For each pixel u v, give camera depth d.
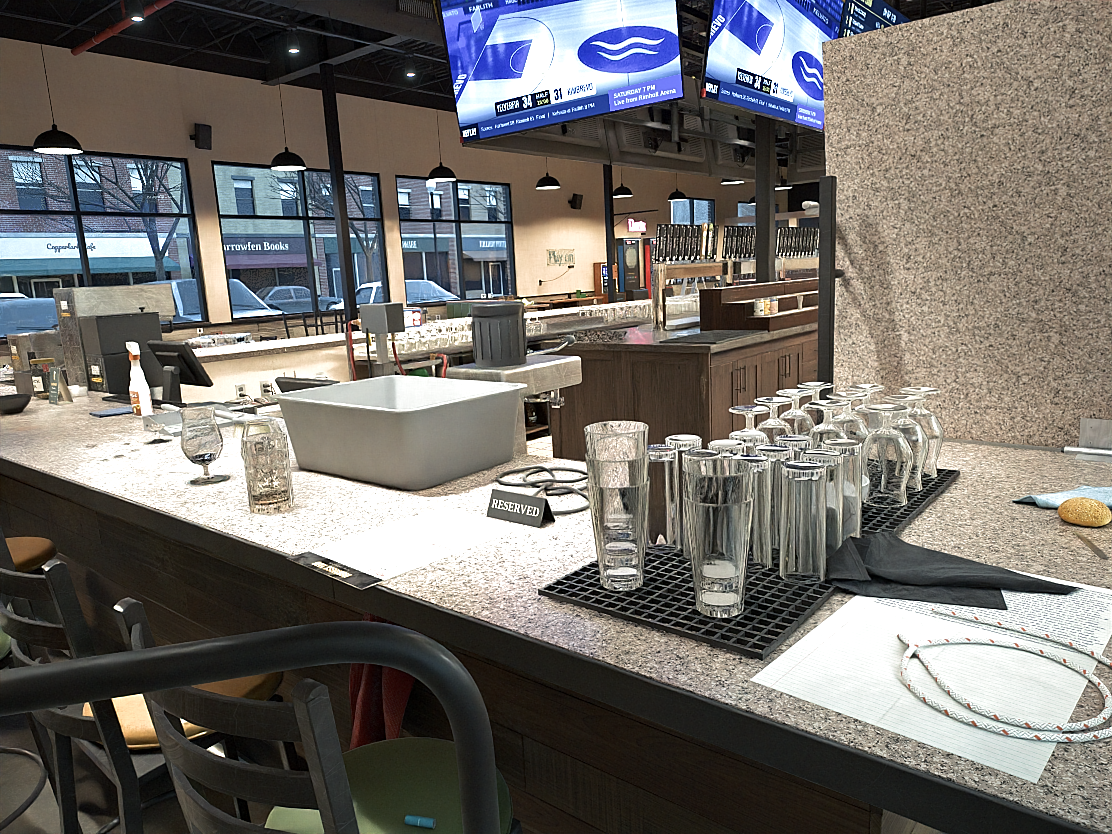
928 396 1.830
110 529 2.602
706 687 0.822
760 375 5.236
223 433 2.402
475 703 0.582
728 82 4.237
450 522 1.413
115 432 2.516
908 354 1.830
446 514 1.462
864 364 1.902
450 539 1.322
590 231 16.813
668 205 19.134
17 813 1.929
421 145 13.068
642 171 18.151
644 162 6.834
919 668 0.837
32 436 2.521
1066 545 1.160
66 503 2.833
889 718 0.750
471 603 1.063
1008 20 1.524
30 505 3.110
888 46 1.666
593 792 1.361
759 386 5.238
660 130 6.996
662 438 4.987
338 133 10.155
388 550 1.284
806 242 8.032
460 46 4.881
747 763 1.144
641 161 6.799
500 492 1.433
